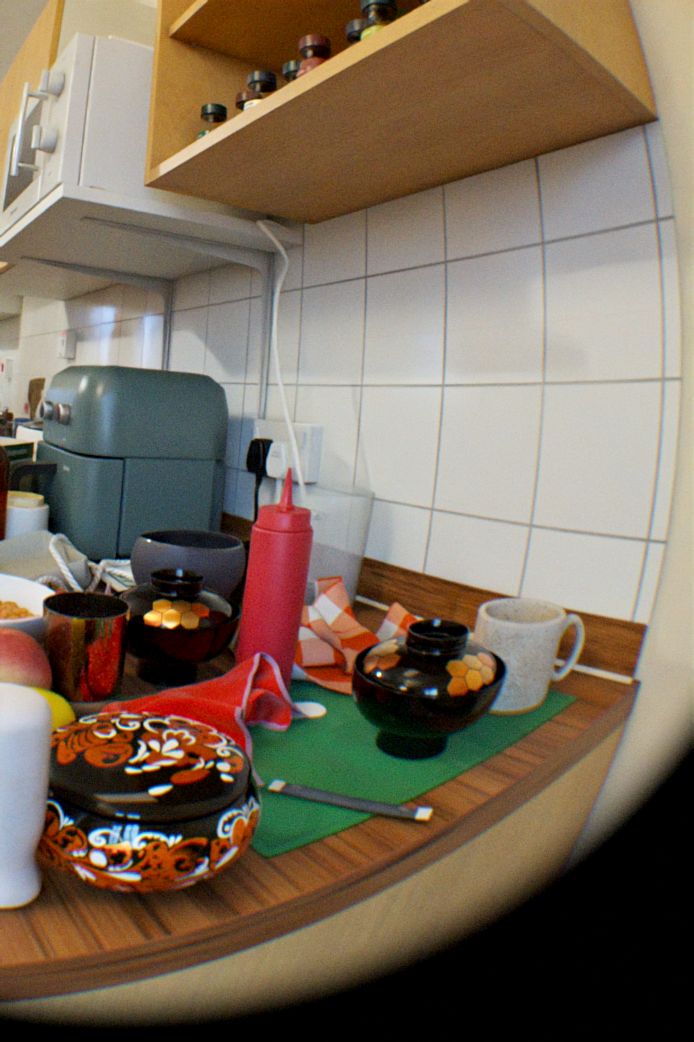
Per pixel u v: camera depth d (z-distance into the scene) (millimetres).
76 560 753
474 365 671
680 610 361
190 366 1321
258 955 200
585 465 505
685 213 431
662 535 401
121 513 911
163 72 911
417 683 341
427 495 703
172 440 950
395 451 769
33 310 2570
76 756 261
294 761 362
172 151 902
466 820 263
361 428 837
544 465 554
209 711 388
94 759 258
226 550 623
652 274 460
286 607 482
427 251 765
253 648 483
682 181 434
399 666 361
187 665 492
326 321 942
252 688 438
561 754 309
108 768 250
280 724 414
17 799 209
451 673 338
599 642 426
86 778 242
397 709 336
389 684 354
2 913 195
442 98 531
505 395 621
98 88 967
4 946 170
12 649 408
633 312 478
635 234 482
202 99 931
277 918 207
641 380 460
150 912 205
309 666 538
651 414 443
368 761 351
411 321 778
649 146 466
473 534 623
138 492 921
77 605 503
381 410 806
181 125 913
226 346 1202
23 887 204
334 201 877
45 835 225
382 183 779
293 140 684
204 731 295
